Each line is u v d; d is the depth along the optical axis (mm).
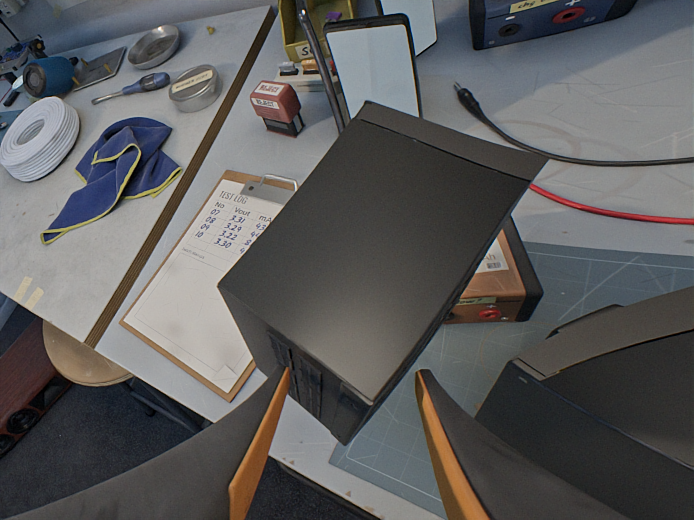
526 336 195
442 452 68
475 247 93
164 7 732
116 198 577
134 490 79
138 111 658
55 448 1412
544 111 242
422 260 102
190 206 479
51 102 767
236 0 620
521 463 56
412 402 227
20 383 1478
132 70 742
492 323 211
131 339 437
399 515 200
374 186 121
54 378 1448
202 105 548
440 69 321
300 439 273
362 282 111
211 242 427
